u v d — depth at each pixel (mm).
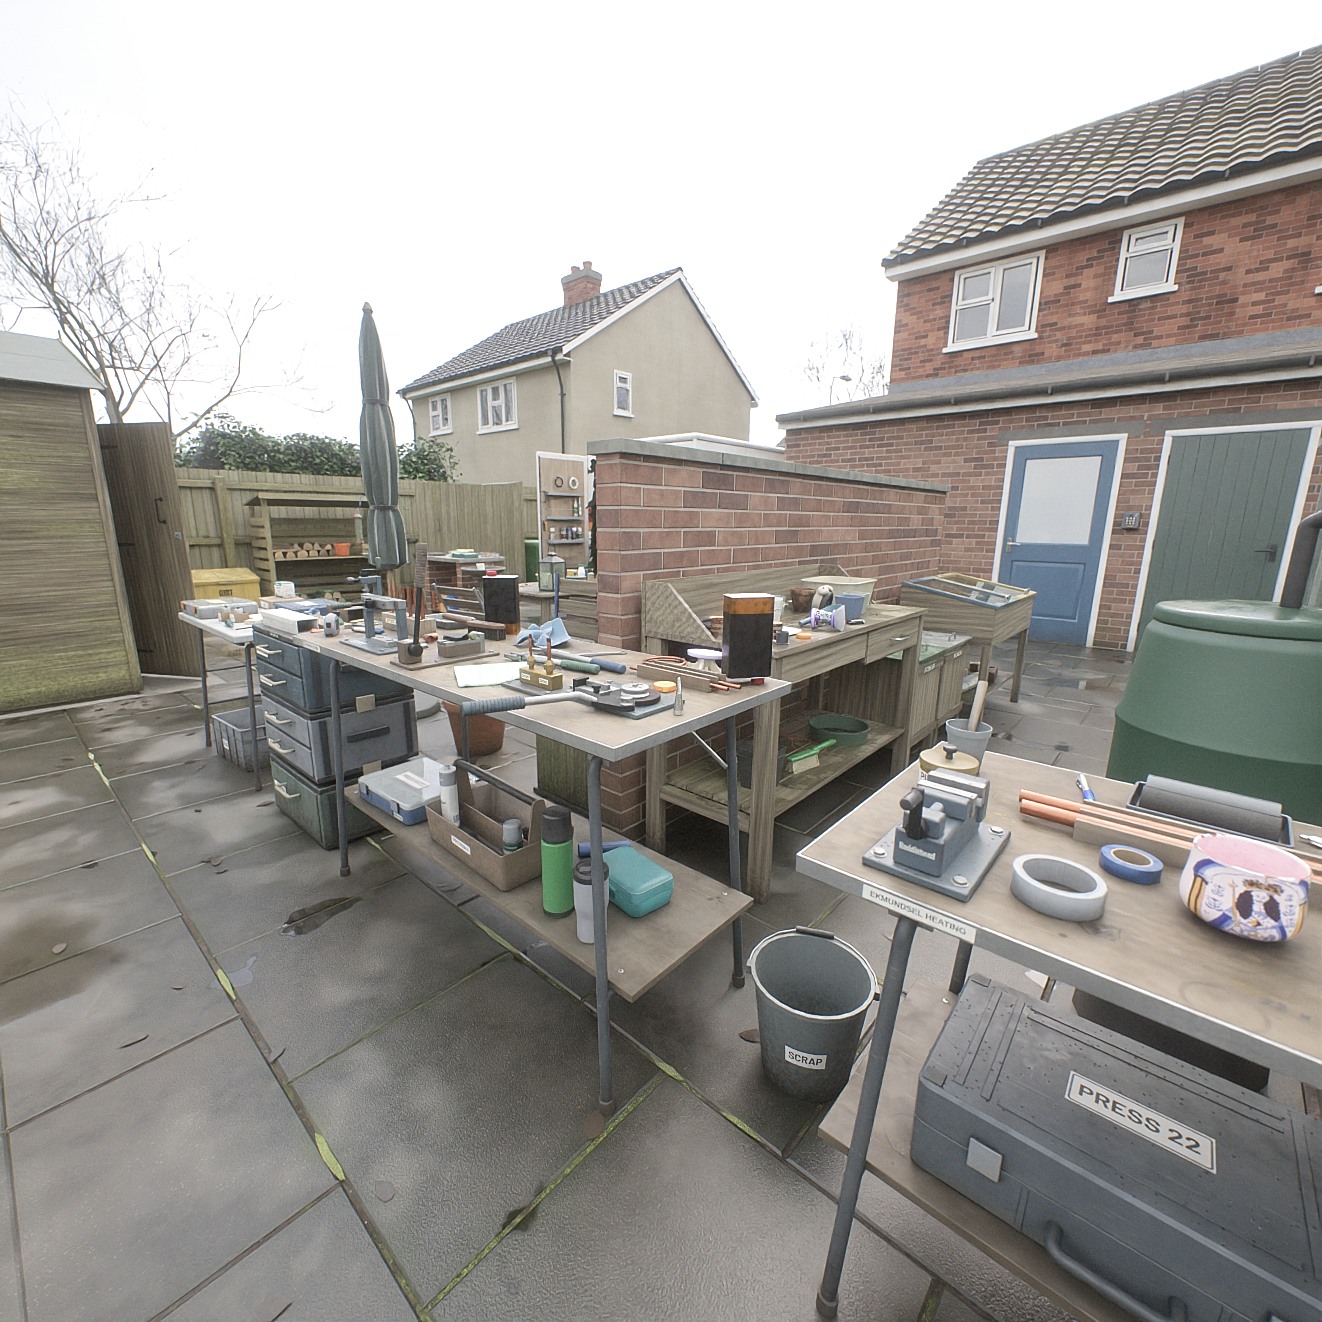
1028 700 4417
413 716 2515
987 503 6793
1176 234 7794
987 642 3542
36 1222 1102
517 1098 1350
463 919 1953
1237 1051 550
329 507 8562
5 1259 1046
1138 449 5867
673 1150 1241
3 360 3935
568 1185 1174
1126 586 6095
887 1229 1105
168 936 1861
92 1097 1341
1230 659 1192
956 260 9233
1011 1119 834
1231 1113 843
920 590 3745
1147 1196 738
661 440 7968
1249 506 5428
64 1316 972
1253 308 7462
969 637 3517
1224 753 1198
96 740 3480
